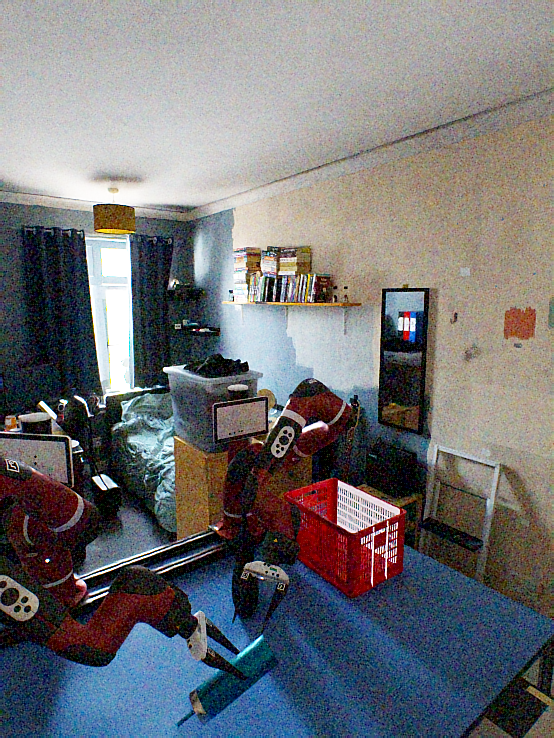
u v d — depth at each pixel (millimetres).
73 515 1176
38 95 1979
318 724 1085
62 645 886
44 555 1384
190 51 1625
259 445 1797
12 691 1177
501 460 2325
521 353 2196
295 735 1058
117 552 3111
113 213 3578
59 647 887
